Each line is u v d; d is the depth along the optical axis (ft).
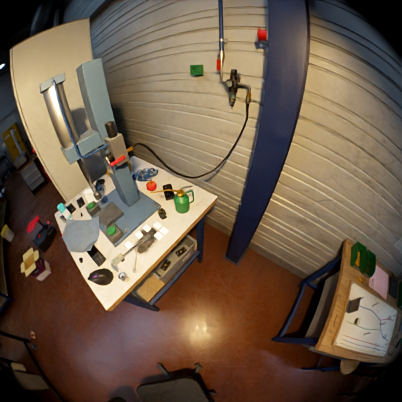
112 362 2.652
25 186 8.835
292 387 1.729
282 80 1.294
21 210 6.843
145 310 3.969
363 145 1.397
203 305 4.097
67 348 2.546
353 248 2.129
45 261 4.412
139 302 2.661
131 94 4.074
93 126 1.623
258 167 2.370
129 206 2.678
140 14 1.715
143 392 1.434
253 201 2.886
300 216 3.166
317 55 1.054
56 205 6.989
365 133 1.273
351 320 1.244
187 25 1.729
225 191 4.390
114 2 1.320
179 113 3.573
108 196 2.896
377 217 1.665
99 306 3.893
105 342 3.092
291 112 1.502
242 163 3.420
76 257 2.069
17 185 9.252
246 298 4.149
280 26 0.753
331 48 0.789
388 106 0.628
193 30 1.801
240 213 3.335
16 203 7.401
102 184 3.020
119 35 2.465
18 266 4.199
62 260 4.863
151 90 3.537
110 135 1.654
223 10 1.195
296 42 0.816
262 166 2.309
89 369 2.240
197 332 3.546
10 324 1.914
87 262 2.029
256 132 2.726
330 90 1.321
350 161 1.747
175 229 2.439
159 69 2.913
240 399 1.849
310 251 3.506
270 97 1.548
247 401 1.745
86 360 2.459
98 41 2.915
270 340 3.142
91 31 2.544
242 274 4.683
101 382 1.996
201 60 2.271
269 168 2.245
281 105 1.528
